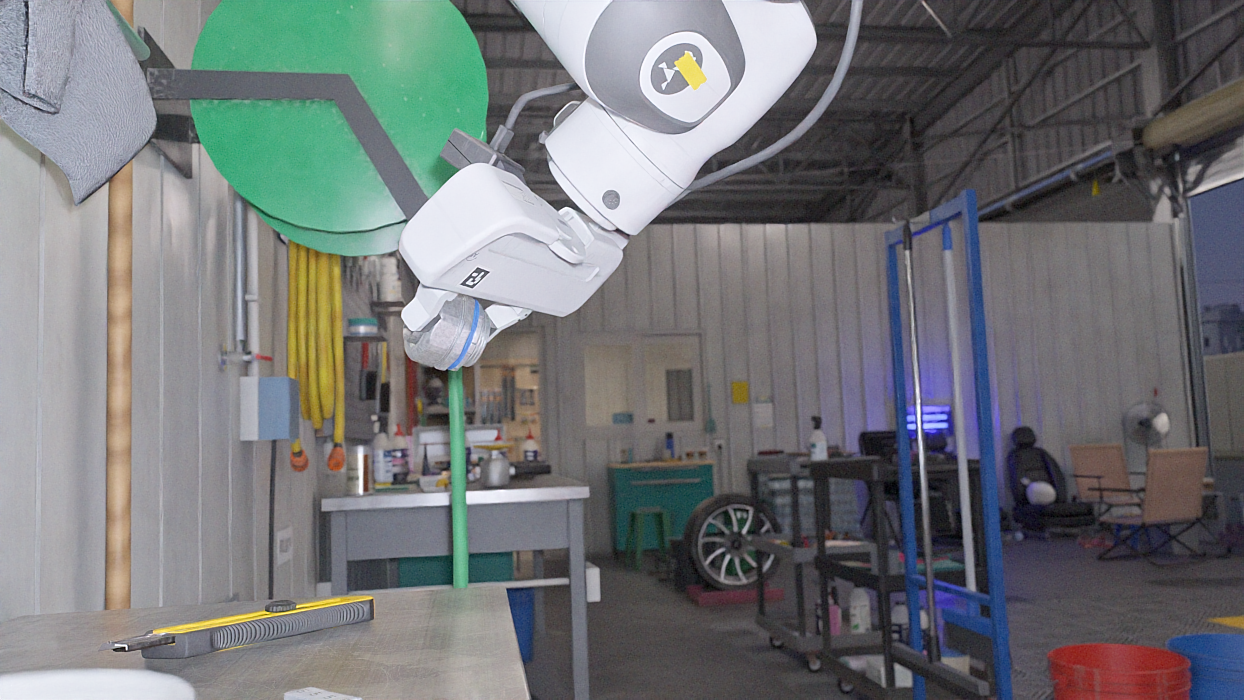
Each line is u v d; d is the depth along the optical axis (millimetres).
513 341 12262
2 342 881
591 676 4316
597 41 524
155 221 1322
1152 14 10498
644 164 617
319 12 1332
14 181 912
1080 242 9955
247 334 1851
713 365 9237
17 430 905
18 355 911
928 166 16145
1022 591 6075
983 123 14422
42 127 716
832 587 4555
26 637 773
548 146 639
